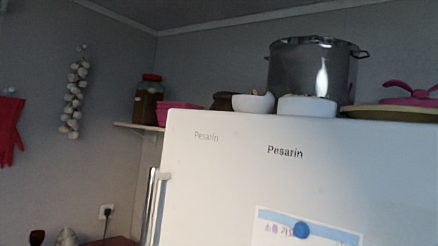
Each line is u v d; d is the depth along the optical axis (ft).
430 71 3.571
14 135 4.587
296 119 1.862
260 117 2.018
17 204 4.753
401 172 1.486
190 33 6.153
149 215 2.271
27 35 4.754
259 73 5.018
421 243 1.400
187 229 2.262
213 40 5.743
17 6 4.632
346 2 4.239
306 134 1.807
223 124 2.193
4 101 4.408
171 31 6.442
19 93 4.703
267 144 1.955
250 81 5.105
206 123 2.292
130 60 6.262
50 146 5.098
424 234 1.398
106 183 5.955
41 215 5.036
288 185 1.831
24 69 4.742
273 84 3.161
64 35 5.195
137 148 6.501
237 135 2.106
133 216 6.448
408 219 1.442
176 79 6.215
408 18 3.789
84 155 5.575
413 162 1.461
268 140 1.955
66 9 5.201
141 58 6.476
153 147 6.358
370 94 3.937
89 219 5.706
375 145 1.573
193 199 2.267
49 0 4.982
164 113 5.230
